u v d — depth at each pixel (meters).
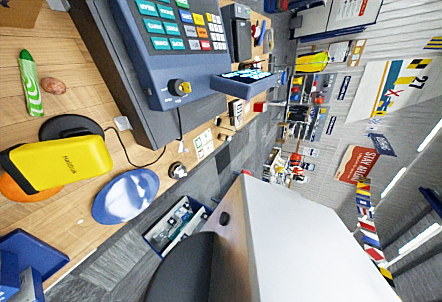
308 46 5.403
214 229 0.071
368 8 3.512
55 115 0.298
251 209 0.051
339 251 0.054
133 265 1.600
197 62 0.382
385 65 4.581
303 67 3.730
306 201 0.073
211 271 0.055
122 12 0.245
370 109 5.287
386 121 5.250
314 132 6.539
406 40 4.152
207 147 0.771
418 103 4.637
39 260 0.325
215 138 0.818
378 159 5.919
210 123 0.746
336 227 0.066
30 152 0.181
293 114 4.574
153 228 1.589
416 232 5.801
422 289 5.147
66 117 0.301
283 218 0.055
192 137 0.657
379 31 4.352
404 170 4.747
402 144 5.346
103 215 0.408
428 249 5.262
